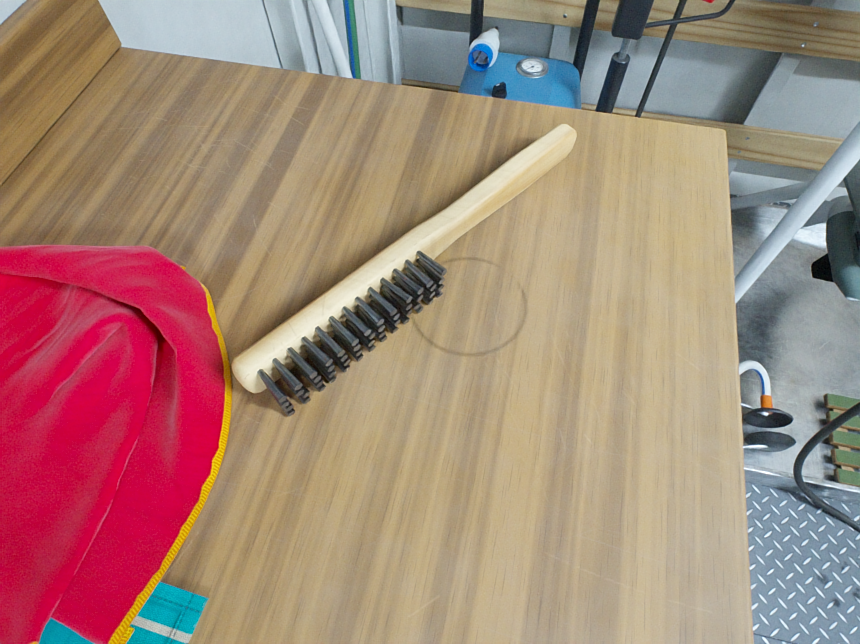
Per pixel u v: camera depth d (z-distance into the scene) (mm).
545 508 293
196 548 285
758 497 1128
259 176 419
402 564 280
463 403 324
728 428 315
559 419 318
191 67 487
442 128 444
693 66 1358
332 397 327
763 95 1308
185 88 472
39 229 394
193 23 624
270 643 263
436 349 342
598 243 383
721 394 325
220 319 355
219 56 684
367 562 281
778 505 1120
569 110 454
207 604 272
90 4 461
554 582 275
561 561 280
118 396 320
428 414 321
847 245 1162
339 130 444
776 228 912
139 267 340
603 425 316
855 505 1118
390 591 274
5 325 352
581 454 308
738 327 1322
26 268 347
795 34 1160
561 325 350
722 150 429
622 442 311
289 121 450
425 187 412
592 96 1488
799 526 1099
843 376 1255
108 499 291
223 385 326
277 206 403
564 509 293
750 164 1561
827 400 1197
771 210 1440
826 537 1088
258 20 756
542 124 446
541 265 374
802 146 1377
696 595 272
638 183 412
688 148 430
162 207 404
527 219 395
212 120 451
